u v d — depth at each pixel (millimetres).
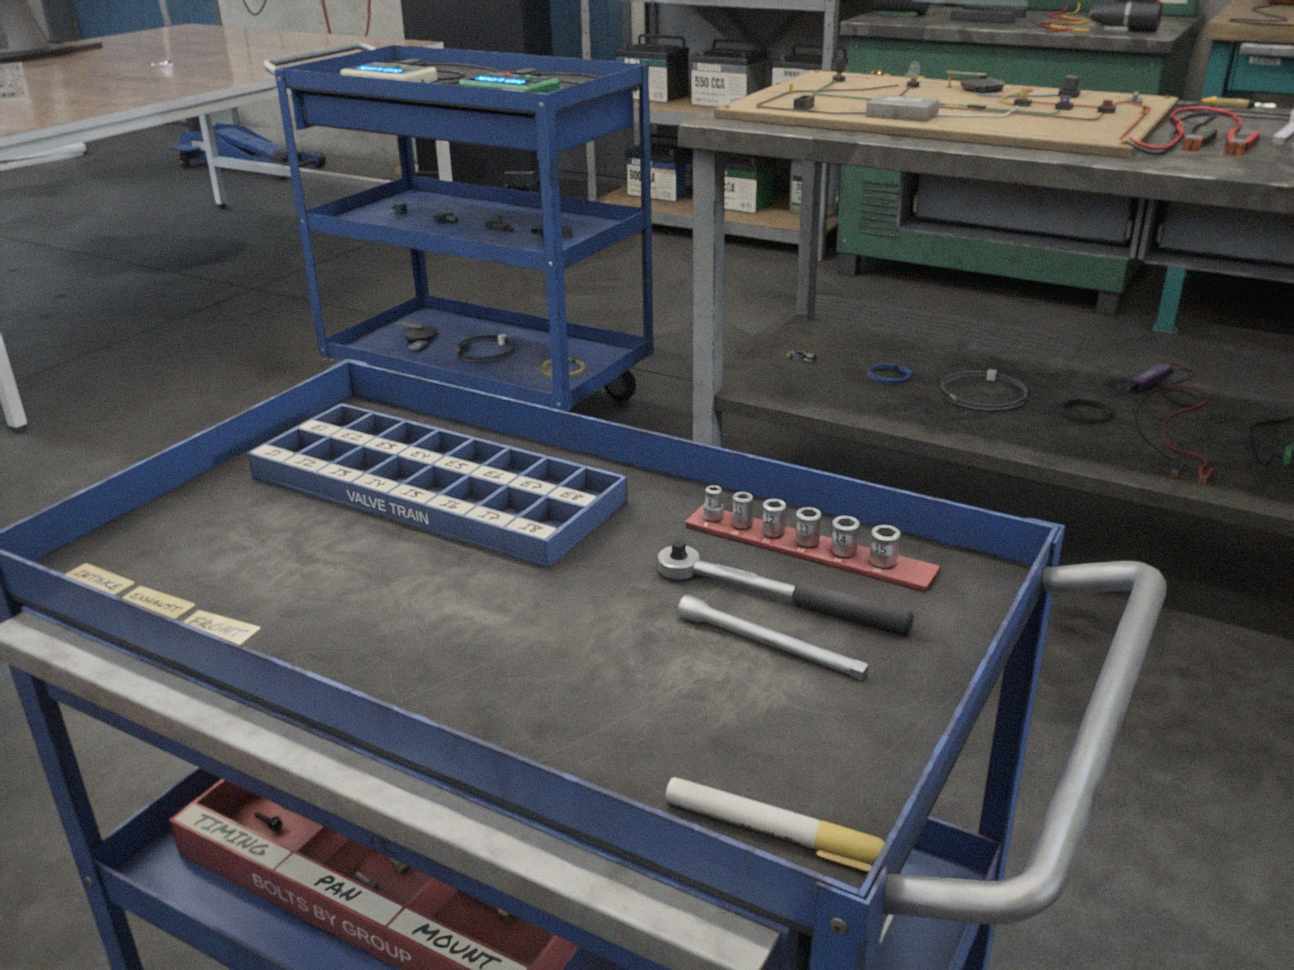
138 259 4468
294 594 946
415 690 836
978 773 1937
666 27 4791
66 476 2914
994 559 976
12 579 942
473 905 1096
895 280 4120
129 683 866
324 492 1079
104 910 1126
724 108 2370
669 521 1039
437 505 1017
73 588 899
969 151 2089
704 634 890
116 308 3988
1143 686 2129
